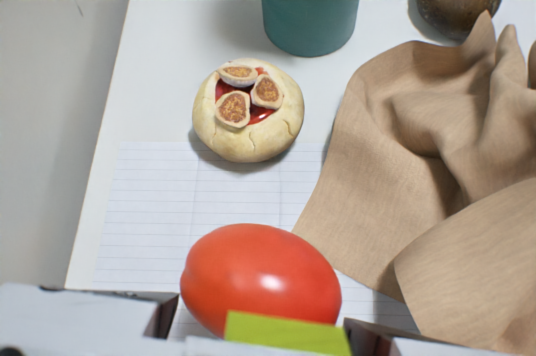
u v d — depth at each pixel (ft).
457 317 0.716
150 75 1.163
